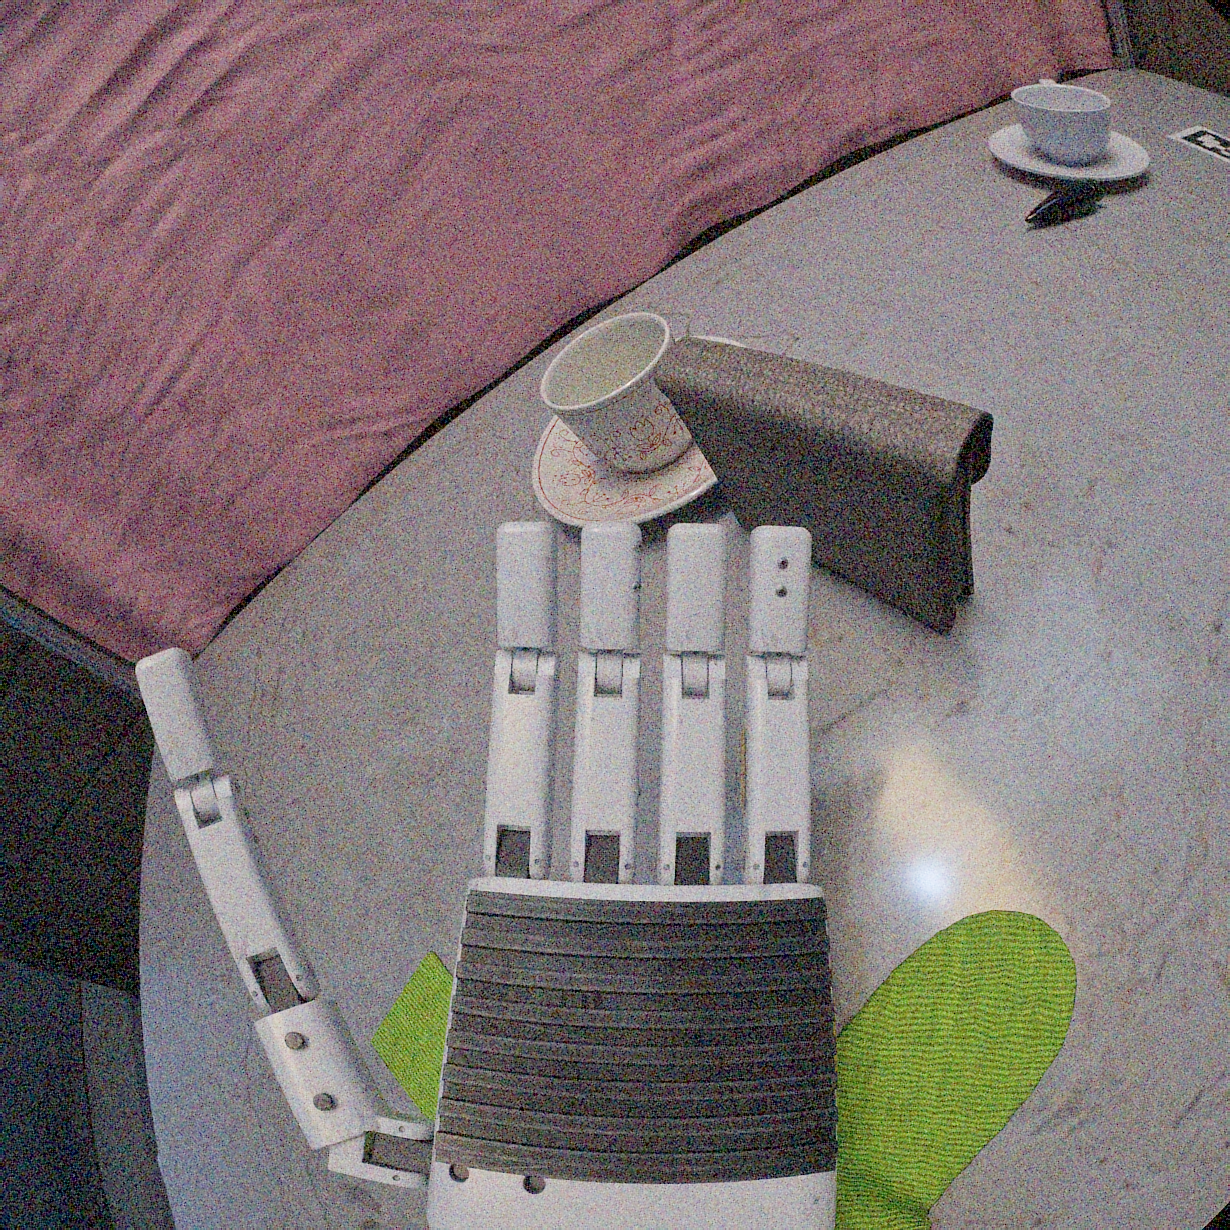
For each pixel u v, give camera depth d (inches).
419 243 15.78
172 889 15.72
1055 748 6.59
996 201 12.29
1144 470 7.34
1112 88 12.30
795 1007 3.56
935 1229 3.89
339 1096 3.25
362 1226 7.00
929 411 5.58
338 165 13.07
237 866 4.13
